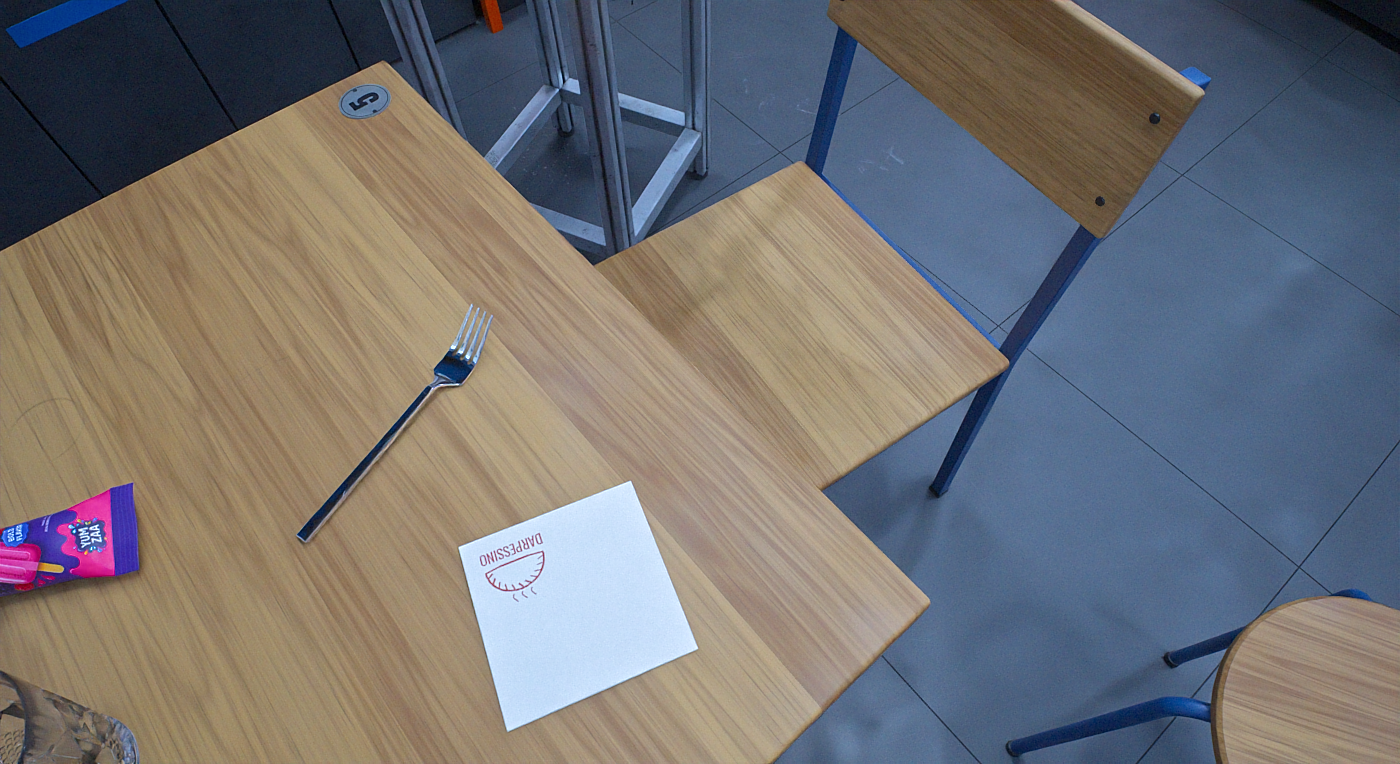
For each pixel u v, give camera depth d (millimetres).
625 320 620
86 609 509
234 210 686
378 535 532
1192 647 1120
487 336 614
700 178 1705
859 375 918
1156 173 1703
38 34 1419
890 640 493
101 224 680
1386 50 1910
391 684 483
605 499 541
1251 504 1314
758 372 922
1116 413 1405
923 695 1169
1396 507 1306
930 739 1138
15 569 495
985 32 758
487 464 558
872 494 1333
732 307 970
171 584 517
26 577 496
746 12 2010
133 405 587
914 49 839
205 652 495
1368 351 1464
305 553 527
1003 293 1544
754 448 562
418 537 531
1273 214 1639
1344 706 735
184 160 719
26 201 1591
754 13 2007
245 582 517
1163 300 1530
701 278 994
